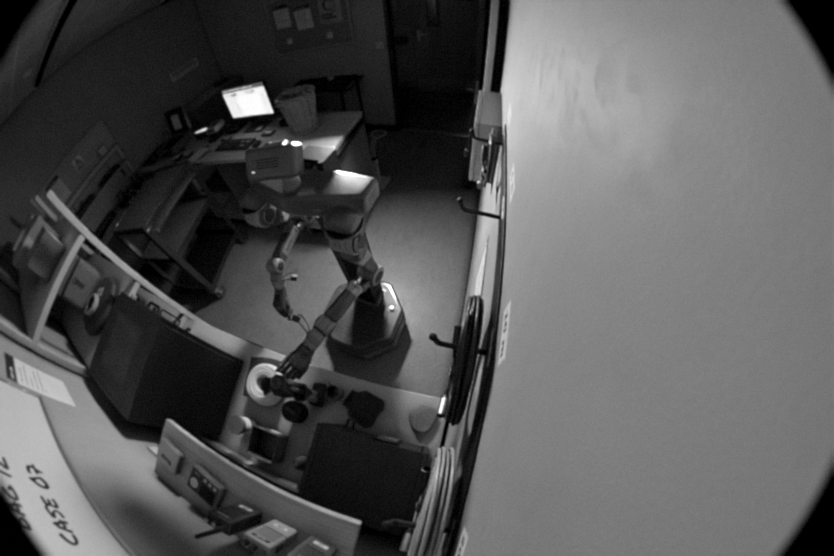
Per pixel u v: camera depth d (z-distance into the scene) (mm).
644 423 62
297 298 2137
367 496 615
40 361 316
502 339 349
